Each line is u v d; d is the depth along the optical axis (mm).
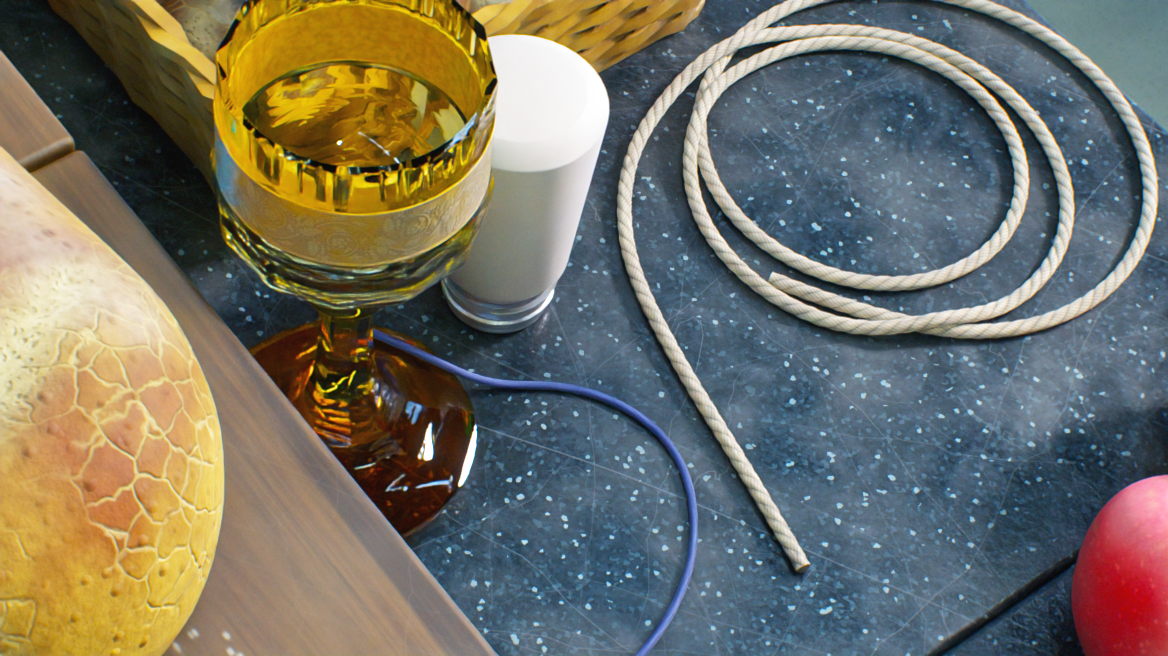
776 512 911
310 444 736
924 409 948
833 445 935
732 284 972
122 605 638
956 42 1051
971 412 949
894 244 989
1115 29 2307
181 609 660
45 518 624
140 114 990
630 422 932
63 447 629
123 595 637
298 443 736
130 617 642
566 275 967
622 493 915
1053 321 970
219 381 745
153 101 972
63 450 629
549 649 878
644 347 952
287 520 722
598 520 908
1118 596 832
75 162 785
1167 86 2275
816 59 1039
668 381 944
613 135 1007
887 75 1037
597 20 975
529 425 928
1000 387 956
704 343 955
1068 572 915
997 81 1034
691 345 954
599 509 911
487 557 895
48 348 640
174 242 958
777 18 1045
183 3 969
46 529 624
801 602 897
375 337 928
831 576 904
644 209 988
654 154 1003
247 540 717
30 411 630
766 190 998
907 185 1006
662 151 1004
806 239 987
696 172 993
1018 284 984
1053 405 954
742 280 970
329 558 716
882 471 931
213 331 755
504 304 933
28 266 651
